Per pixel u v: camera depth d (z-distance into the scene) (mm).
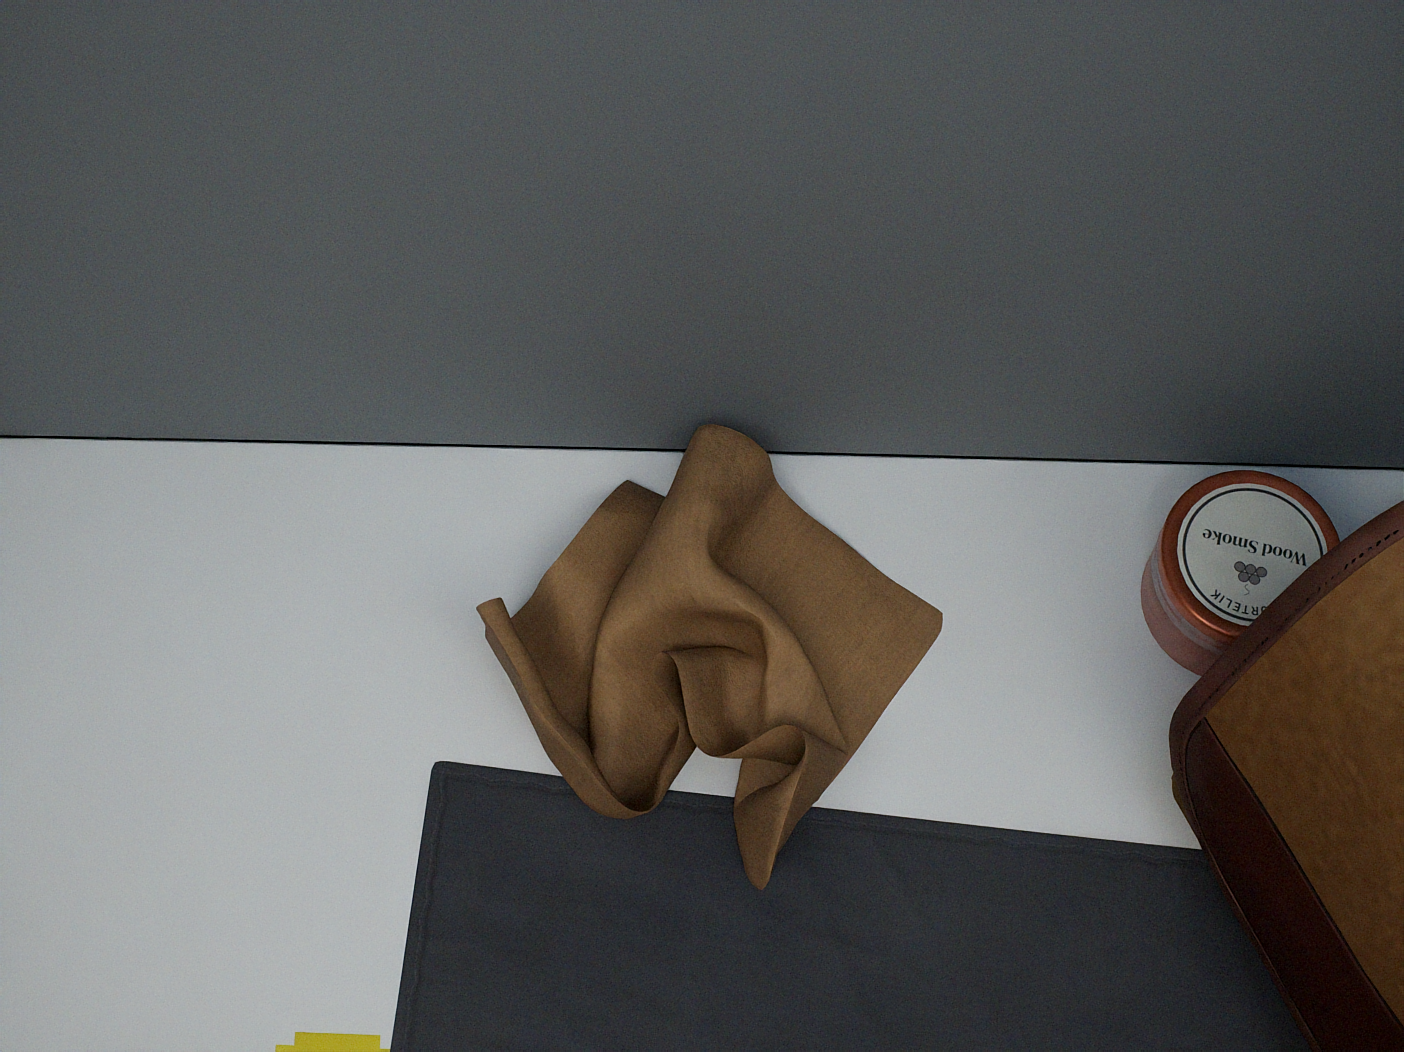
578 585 925
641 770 911
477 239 824
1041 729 935
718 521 907
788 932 900
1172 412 939
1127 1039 884
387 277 850
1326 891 771
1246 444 965
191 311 877
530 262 838
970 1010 888
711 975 893
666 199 796
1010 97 732
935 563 963
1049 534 969
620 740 909
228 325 887
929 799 923
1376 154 755
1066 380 915
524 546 965
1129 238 811
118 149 770
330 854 912
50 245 831
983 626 952
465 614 953
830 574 946
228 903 904
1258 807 792
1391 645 708
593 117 749
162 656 945
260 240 826
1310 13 684
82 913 901
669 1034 884
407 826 917
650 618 903
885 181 781
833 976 894
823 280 846
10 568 959
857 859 912
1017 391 925
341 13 698
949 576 961
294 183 790
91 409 958
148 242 829
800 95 735
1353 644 719
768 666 898
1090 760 930
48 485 975
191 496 973
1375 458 974
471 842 914
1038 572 962
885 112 743
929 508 973
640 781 908
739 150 766
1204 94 726
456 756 929
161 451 981
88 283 857
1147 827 919
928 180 780
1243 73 715
